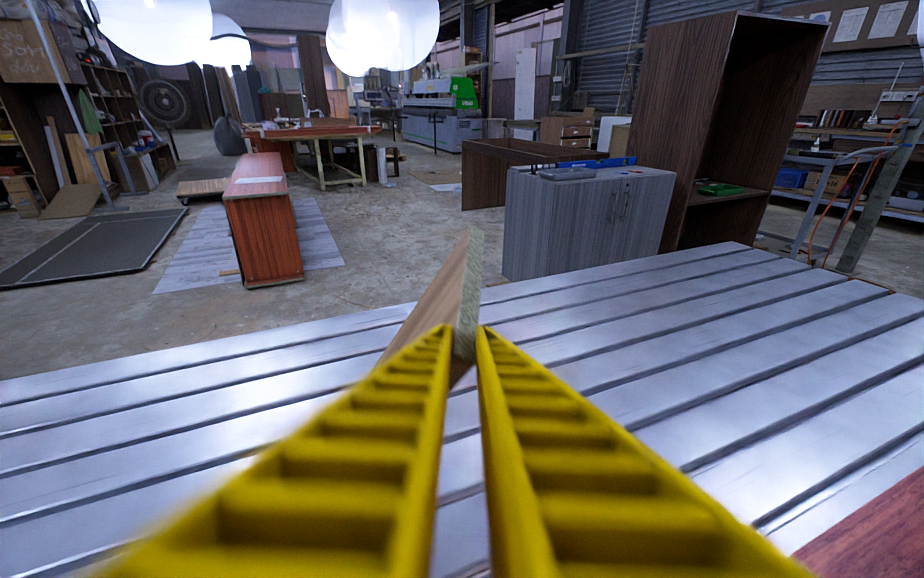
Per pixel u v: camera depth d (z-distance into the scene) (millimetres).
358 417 55
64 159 4651
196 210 4363
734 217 2748
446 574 251
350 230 3691
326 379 426
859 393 423
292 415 377
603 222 2041
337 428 54
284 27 18873
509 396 72
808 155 2527
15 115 4143
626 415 377
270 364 450
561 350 475
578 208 1933
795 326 544
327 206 4517
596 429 55
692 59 2057
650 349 477
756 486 308
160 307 2325
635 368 443
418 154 8801
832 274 680
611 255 2168
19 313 2261
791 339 496
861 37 4033
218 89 16745
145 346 1958
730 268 709
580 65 7791
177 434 356
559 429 54
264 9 15118
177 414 379
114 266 2806
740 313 557
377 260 3002
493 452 59
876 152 3630
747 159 2605
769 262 730
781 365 450
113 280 2674
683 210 2258
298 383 420
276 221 2479
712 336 503
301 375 432
